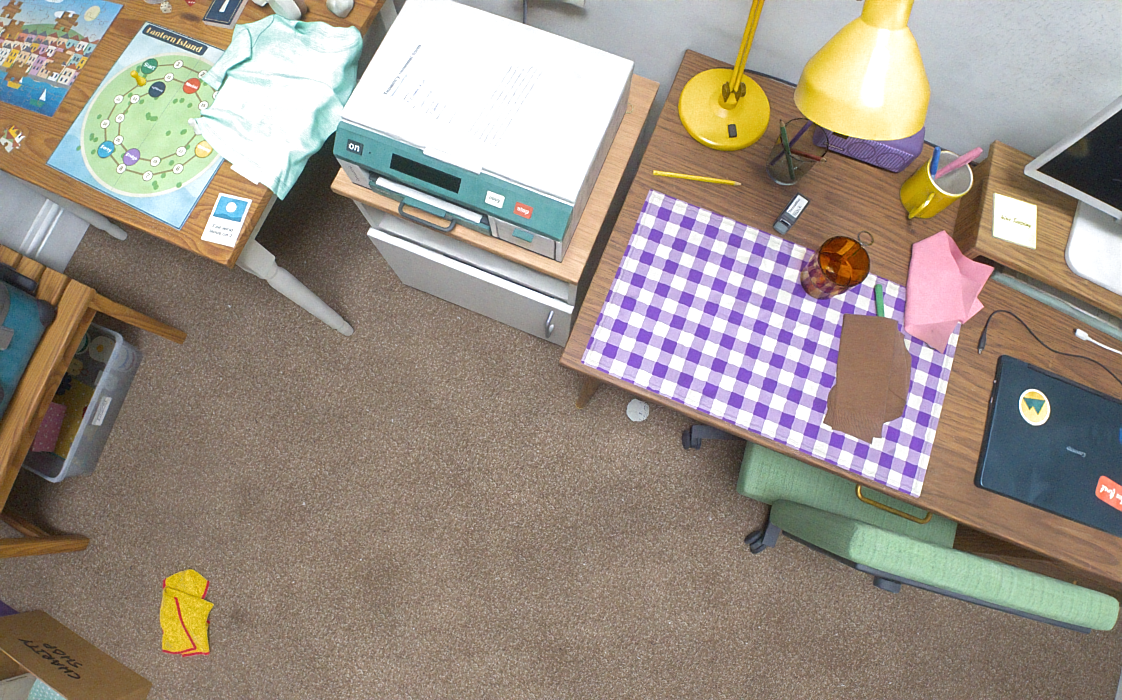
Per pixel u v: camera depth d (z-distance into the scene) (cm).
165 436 165.0
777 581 158.9
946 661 154.1
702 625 156.2
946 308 97.7
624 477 164.5
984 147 105.3
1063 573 111.5
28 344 122.7
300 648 153.3
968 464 93.2
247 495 161.9
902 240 101.6
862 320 97.0
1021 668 153.5
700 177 102.8
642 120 119.4
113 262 176.4
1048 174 82.0
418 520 161.2
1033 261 90.5
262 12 112.8
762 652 154.8
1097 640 154.9
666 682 152.9
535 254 112.8
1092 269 89.0
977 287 95.9
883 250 101.1
